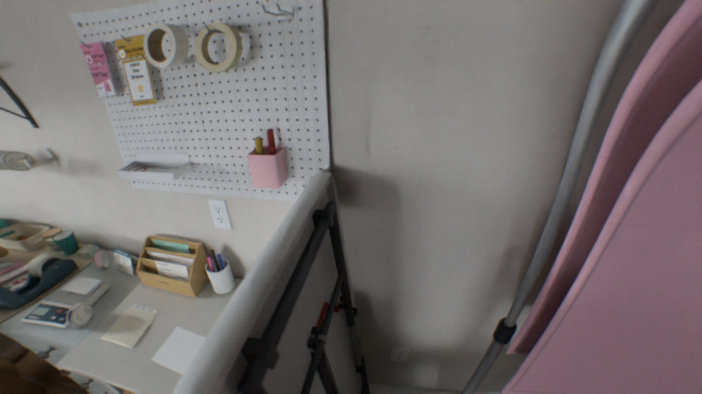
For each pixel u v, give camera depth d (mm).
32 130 938
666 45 285
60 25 696
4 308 887
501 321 518
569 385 528
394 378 1222
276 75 642
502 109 594
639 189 302
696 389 453
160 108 745
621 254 351
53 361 925
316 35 580
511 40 517
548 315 529
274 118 697
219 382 265
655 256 341
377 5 544
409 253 844
